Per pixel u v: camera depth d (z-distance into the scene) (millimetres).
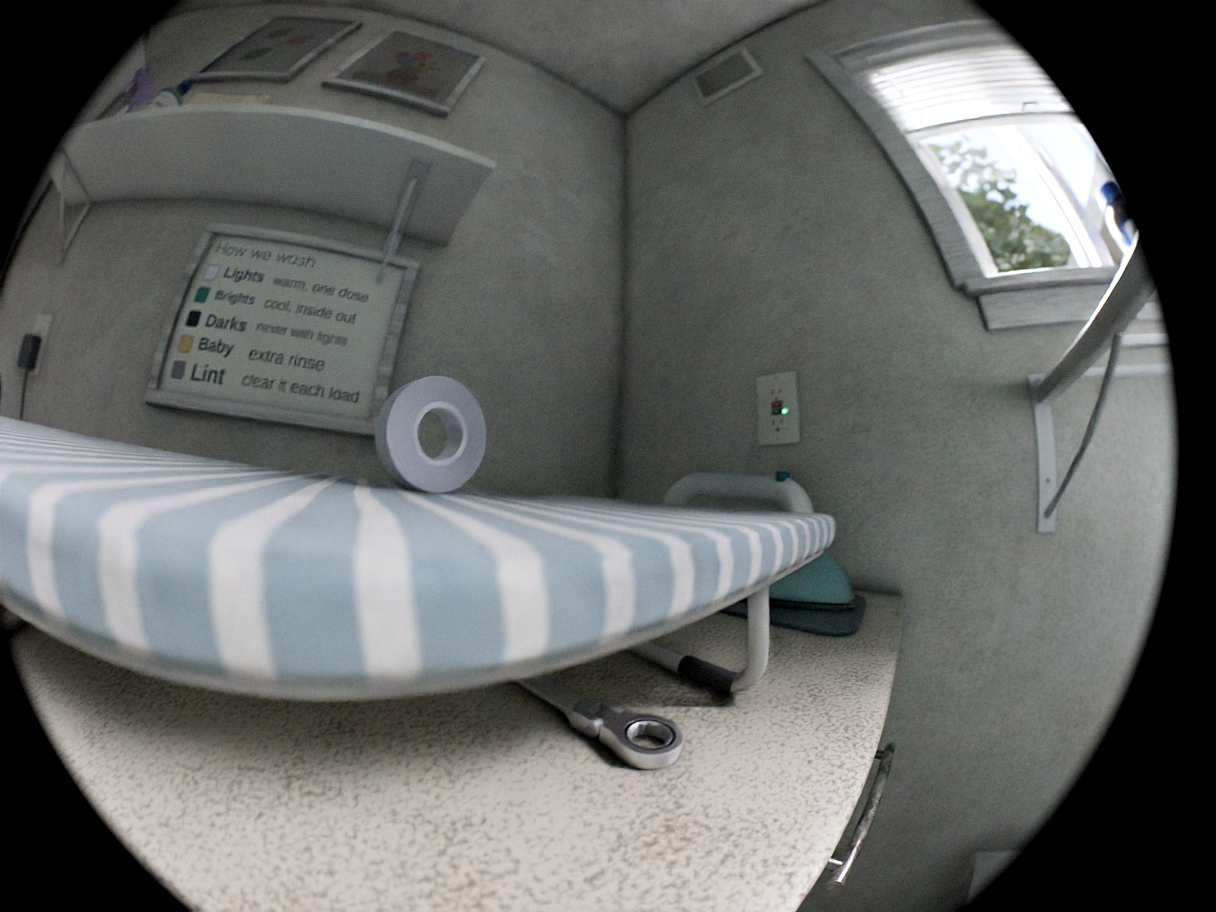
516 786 88
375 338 460
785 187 443
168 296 231
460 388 209
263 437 360
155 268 200
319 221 390
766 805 67
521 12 433
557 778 95
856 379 368
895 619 211
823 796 61
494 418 592
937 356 265
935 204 213
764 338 496
